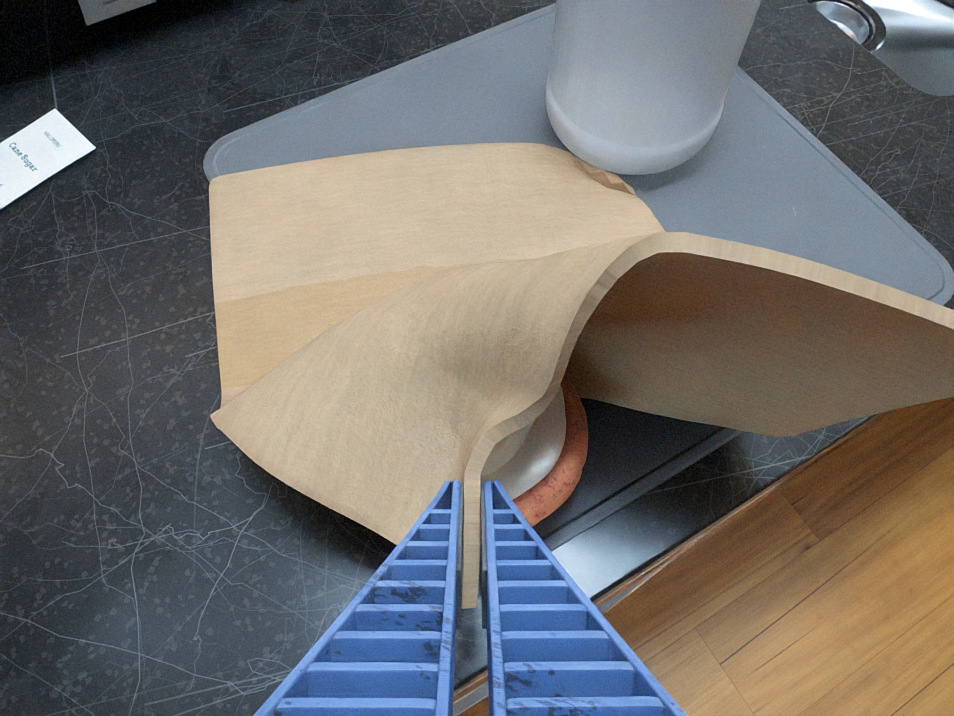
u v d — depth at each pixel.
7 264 0.319
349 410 0.196
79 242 0.325
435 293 0.187
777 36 0.389
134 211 0.333
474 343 0.172
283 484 0.270
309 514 0.265
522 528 0.153
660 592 1.081
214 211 0.324
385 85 0.368
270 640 0.244
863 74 0.375
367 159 0.339
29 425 0.282
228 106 0.365
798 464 0.273
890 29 0.735
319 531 0.262
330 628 0.114
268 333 0.294
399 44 0.387
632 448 0.274
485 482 0.180
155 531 0.262
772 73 0.375
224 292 0.304
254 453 0.202
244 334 0.293
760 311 0.164
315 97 0.368
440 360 0.182
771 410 0.221
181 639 0.244
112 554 0.258
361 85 0.369
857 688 1.014
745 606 1.070
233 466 0.274
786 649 1.041
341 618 0.117
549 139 0.350
